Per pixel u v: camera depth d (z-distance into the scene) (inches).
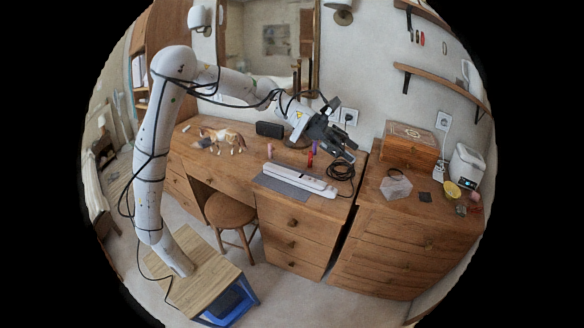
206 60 43.89
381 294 31.47
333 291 38.94
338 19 25.60
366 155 35.51
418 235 20.13
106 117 77.50
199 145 38.11
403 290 27.18
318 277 36.02
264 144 38.53
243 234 39.38
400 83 27.15
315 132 20.78
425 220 17.76
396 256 23.44
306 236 29.50
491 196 14.50
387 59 26.16
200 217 50.14
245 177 29.91
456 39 14.53
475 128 21.40
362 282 31.15
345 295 37.55
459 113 22.84
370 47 26.50
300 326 30.83
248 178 29.72
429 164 23.44
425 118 27.54
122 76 82.23
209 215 38.01
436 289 22.42
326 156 35.07
